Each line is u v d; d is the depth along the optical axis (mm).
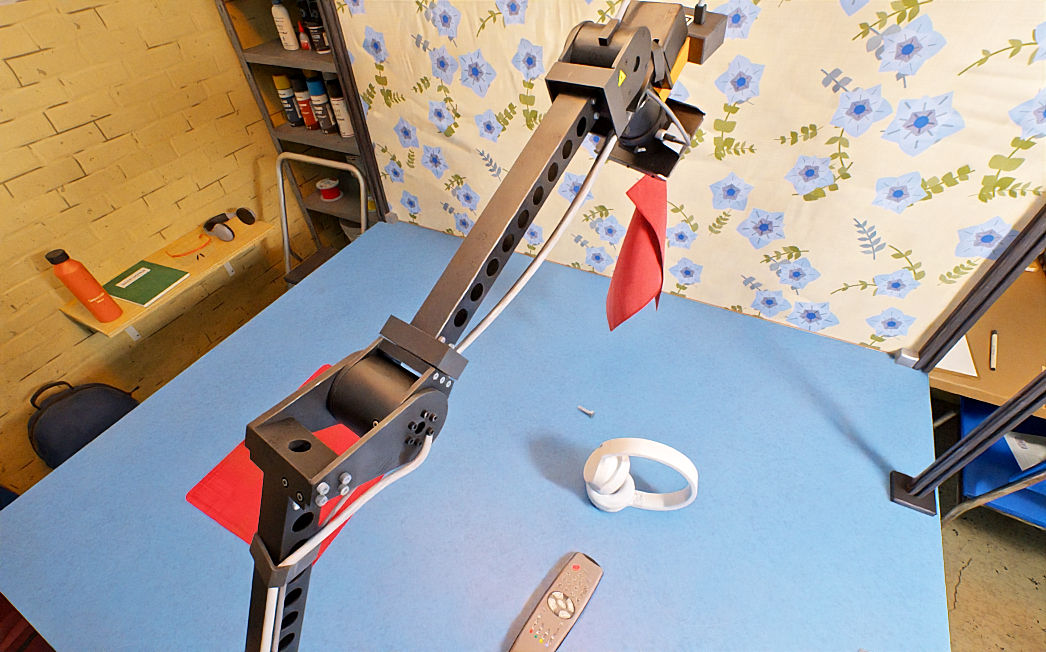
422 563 746
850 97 749
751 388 951
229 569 757
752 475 820
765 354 1012
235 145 1956
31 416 1530
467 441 900
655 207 678
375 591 721
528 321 1126
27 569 775
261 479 863
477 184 1236
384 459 362
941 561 707
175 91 1704
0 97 1328
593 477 741
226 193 1986
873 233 860
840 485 798
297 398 364
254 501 833
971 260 814
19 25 1317
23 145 1399
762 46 761
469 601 704
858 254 896
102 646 689
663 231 703
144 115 1643
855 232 874
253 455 346
